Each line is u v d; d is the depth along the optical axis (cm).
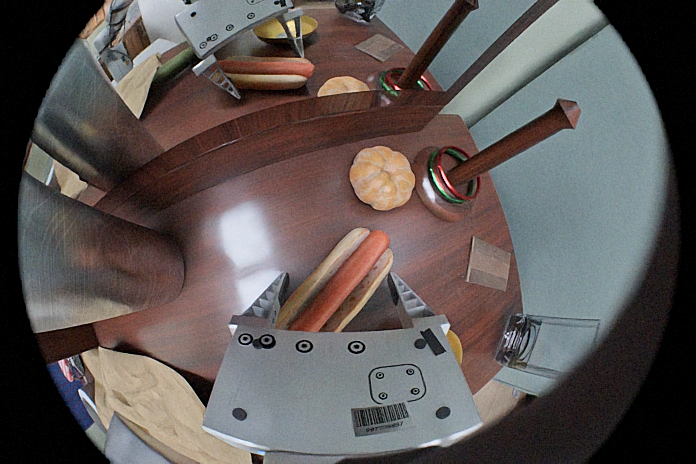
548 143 19.9
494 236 25.4
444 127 26.2
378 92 14.2
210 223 17.8
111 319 11.6
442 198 22.4
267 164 19.5
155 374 12.3
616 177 8.8
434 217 23.3
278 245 19.1
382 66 10.9
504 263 24.9
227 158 15.1
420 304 14.3
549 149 20.2
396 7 5.8
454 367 7.6
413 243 22.2
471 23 6.6
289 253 19.2
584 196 16.0
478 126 32.5
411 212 22.6
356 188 19.0
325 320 15.8
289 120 14.1
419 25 7.3
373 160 18.1
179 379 13.1
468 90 23.7
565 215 20.6
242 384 6.5
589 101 8.8
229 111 9.9
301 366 8.0
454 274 22.9
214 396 5.5
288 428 5.0
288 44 7.1
